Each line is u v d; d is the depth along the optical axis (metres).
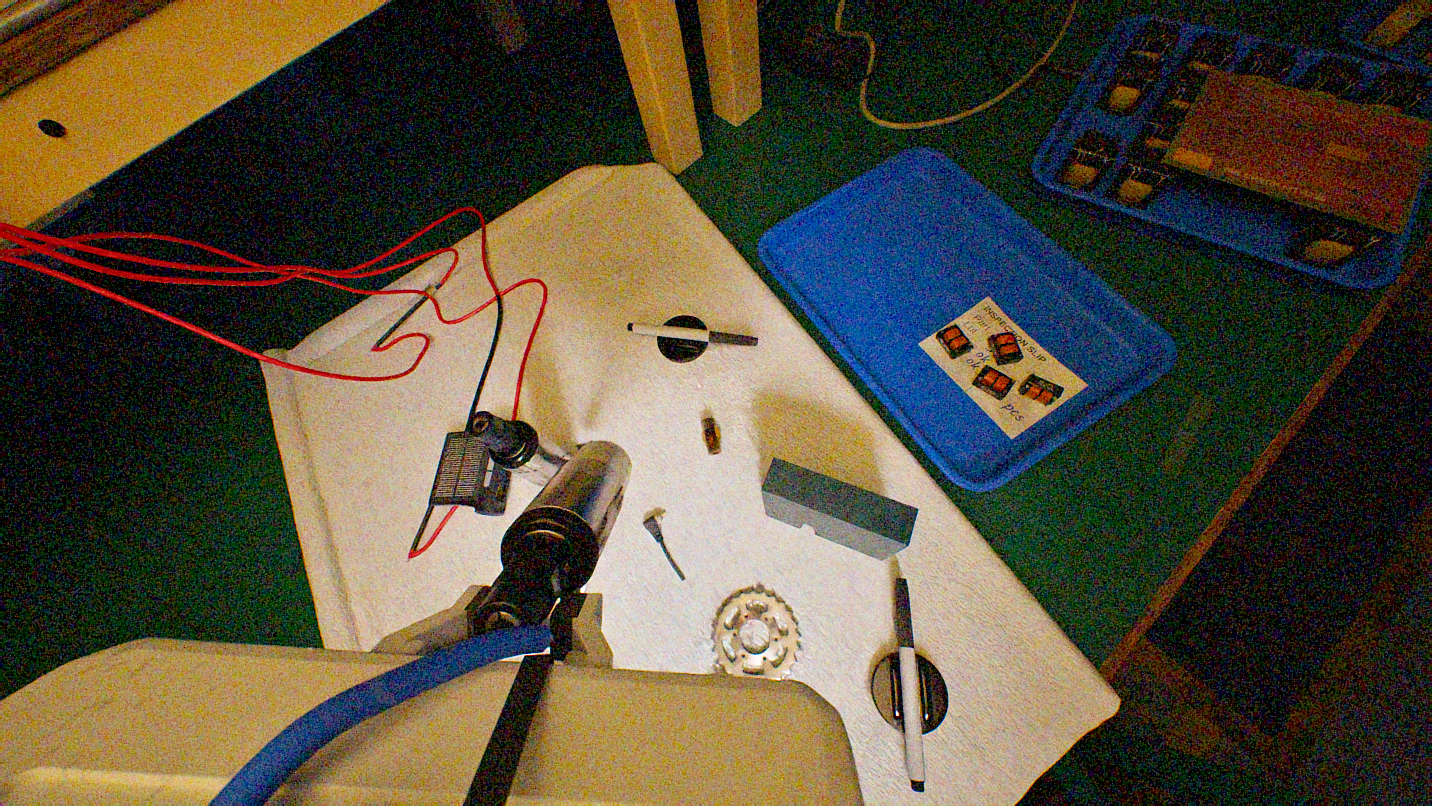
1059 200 0.535
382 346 0.551
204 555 0.517
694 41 0.743
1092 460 0.436
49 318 0.694
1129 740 0.559
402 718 0.114
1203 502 0.412
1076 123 0.581
